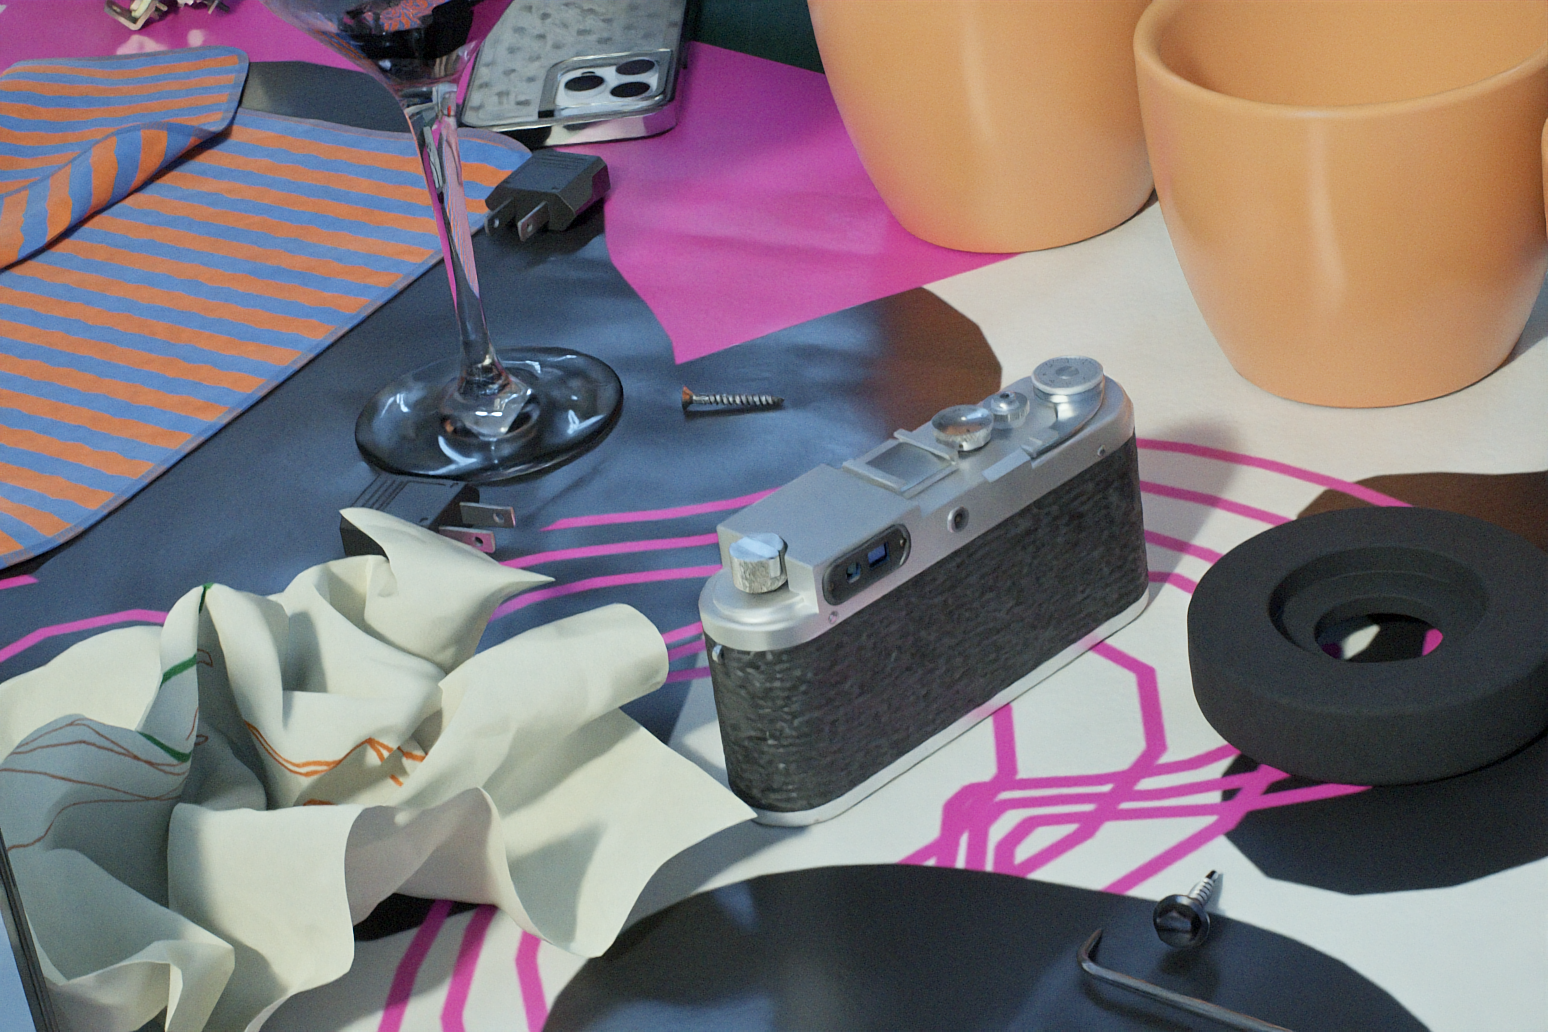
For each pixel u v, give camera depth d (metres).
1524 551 0.893
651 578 0.984
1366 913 0.819
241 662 0.839
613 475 1.034
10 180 1.261
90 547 1.039
